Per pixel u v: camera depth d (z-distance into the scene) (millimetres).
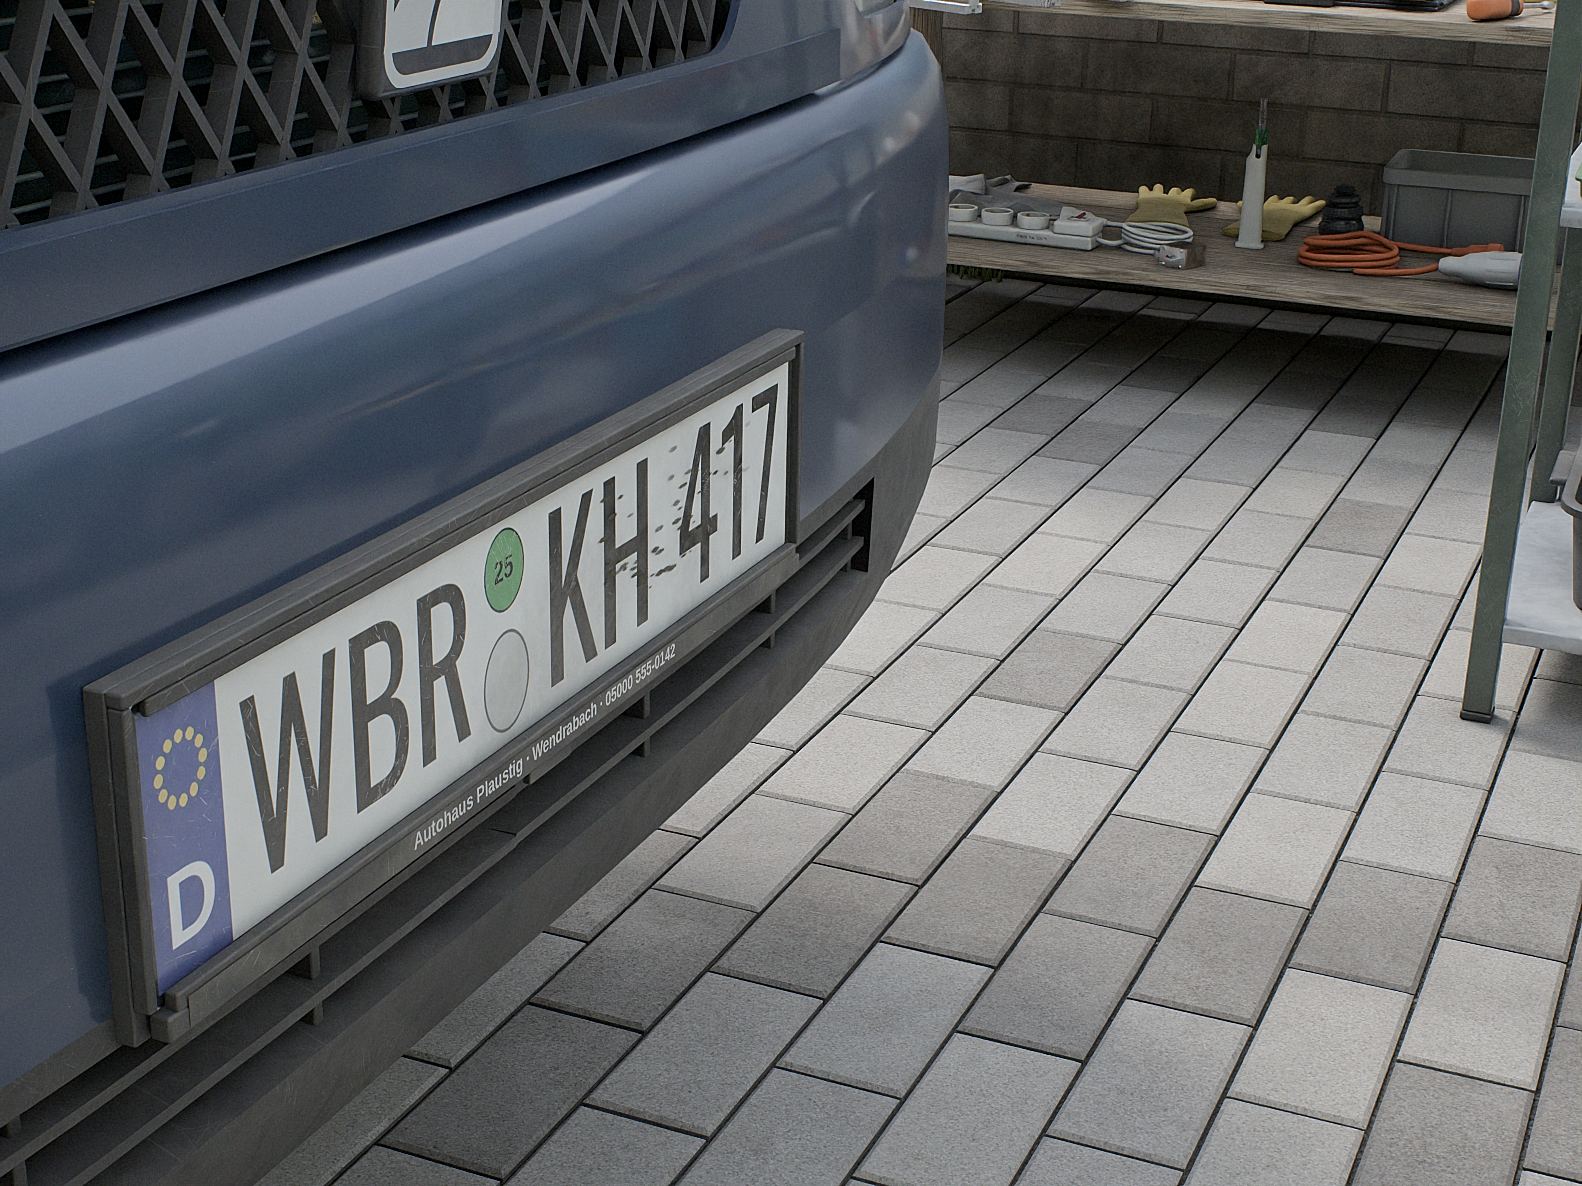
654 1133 1532
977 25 3895
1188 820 1997
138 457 731
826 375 1254
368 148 859
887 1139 1531
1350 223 3344
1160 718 2207
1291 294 3125
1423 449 3083
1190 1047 1648
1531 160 3433
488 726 935
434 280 885
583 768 1069
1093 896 1862
